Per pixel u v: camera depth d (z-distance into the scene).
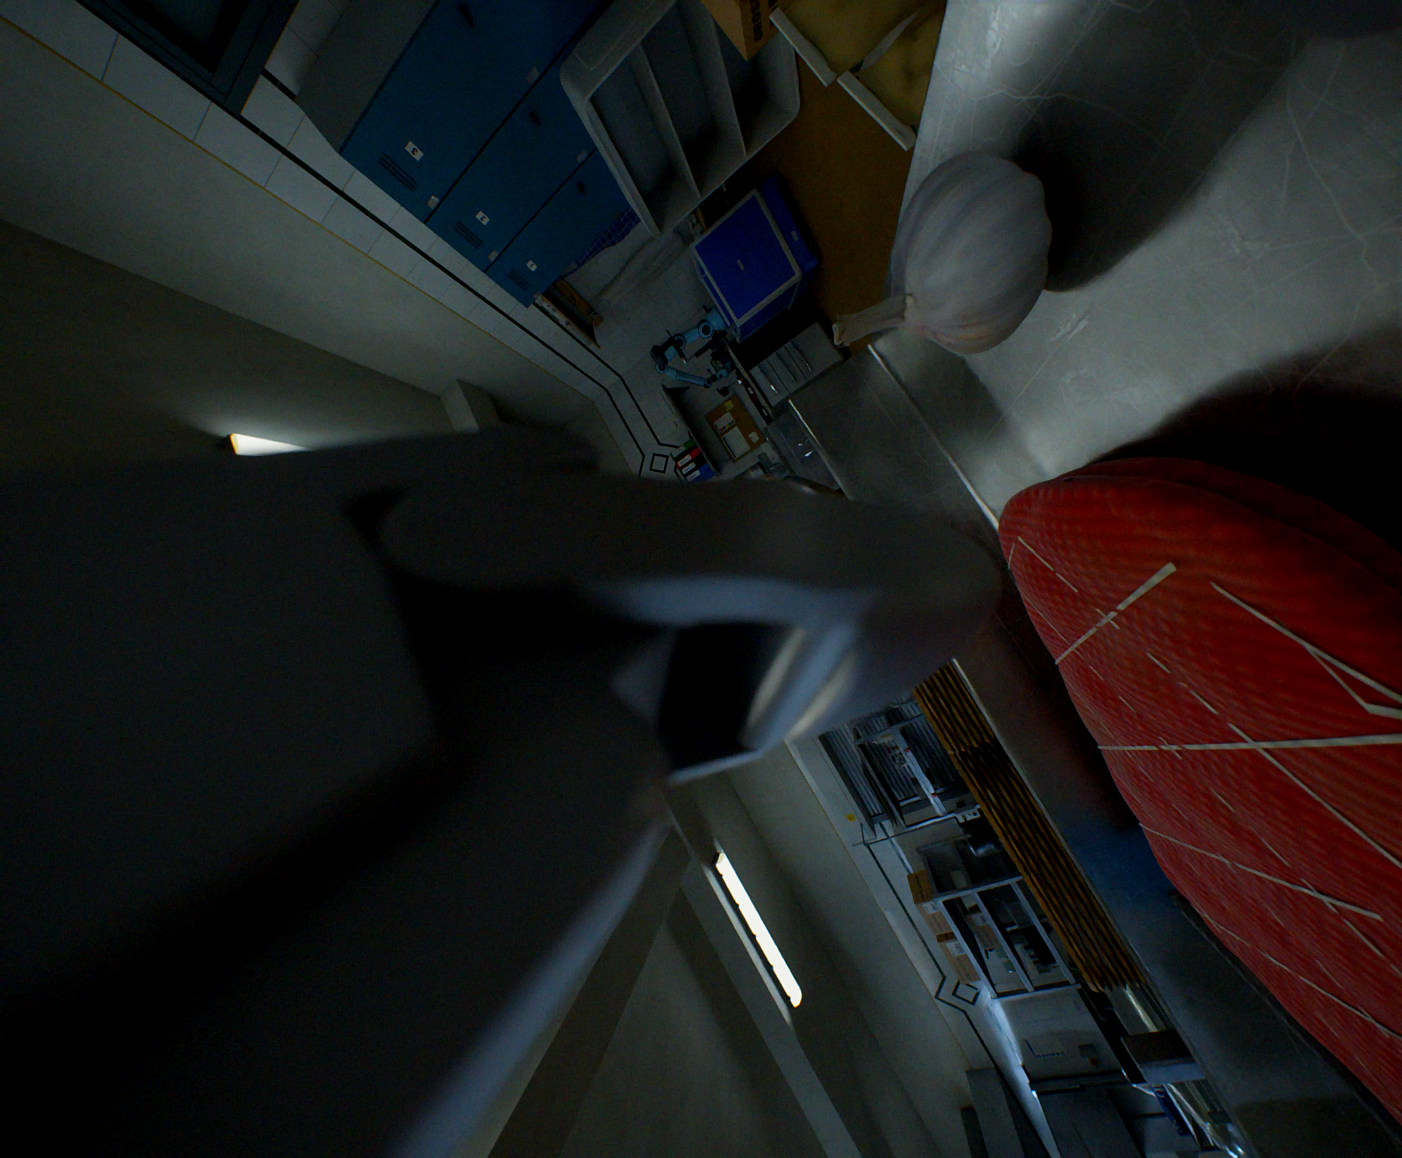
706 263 2.018
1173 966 0.217
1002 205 0.088
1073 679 0.164
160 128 1.226
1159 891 0.218
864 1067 2.861
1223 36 0.058
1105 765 0.226
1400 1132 0.112
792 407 0.281
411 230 1.874
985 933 2.669
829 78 0.587
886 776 3.092
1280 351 0.074
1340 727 0.067
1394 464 0.067
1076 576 0.118
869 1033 3.184
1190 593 0.082
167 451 1.311
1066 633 0.148
